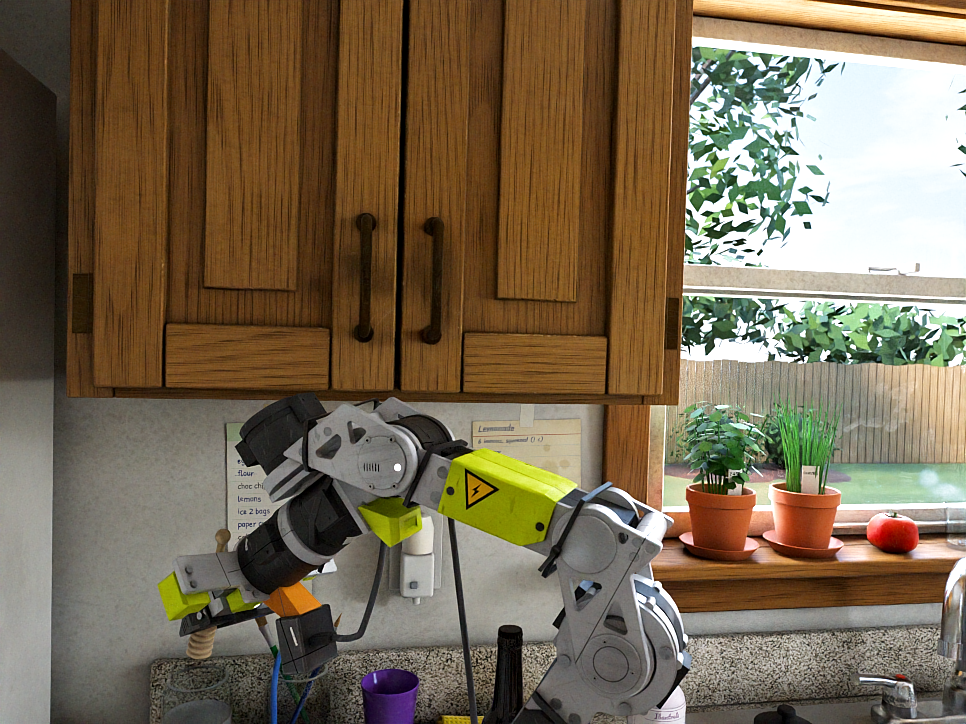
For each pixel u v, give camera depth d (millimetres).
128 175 616
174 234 633
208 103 627
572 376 689
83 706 934
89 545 929
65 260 913
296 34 638
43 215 825
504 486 494
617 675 463
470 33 664
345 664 972
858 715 1046
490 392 678
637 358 700
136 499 937
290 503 576
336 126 646
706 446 1013
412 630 1005
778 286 1132
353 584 989
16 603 778
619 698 465
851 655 1103
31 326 800
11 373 755
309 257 653
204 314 639
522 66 673
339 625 987
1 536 741
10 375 753
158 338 624
